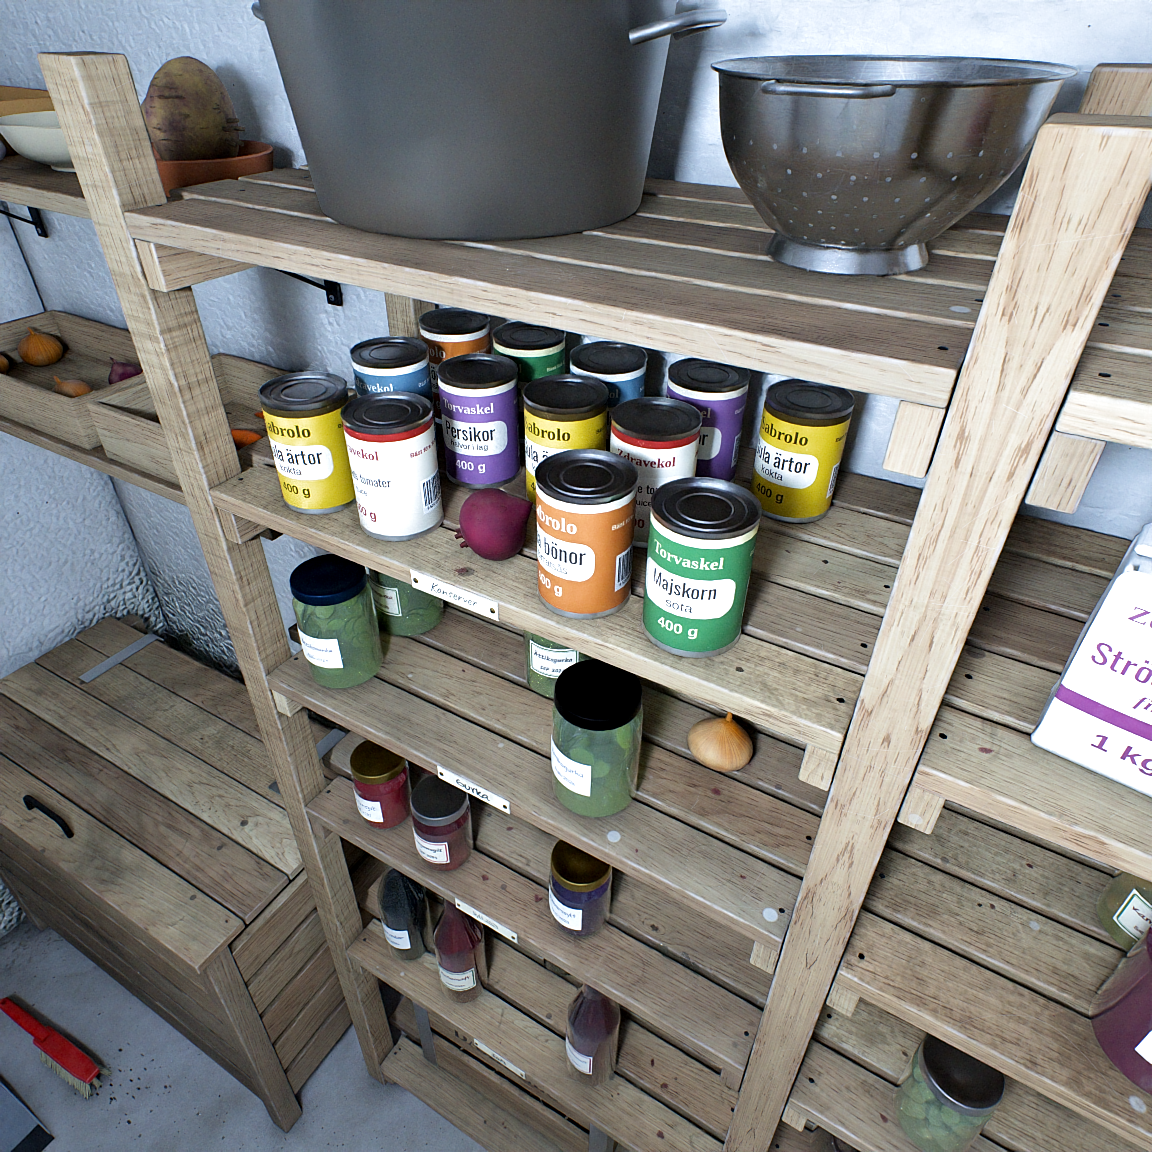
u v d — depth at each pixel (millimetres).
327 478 722
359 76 505
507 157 528
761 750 837
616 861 737
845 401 696
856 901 595
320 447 703
